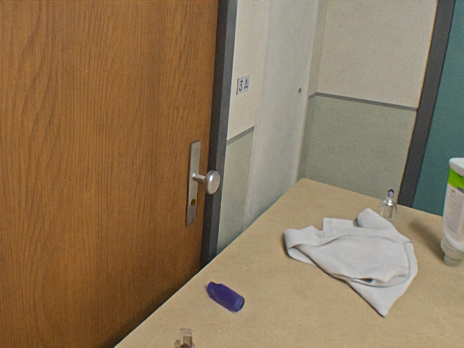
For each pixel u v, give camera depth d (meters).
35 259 0.631
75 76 0.624
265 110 1.255
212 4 0.900
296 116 1.523
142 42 0.734
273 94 1.284
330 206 1.175
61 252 0.674
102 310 0.798
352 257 0.909
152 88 0.785
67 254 0.687
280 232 1.041
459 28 1.308
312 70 1.565
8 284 0.598
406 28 1.406
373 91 1.522
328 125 1.662
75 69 0.621
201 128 0.969
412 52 1.408
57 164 0.630
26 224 0.604
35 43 0.555
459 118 1.358
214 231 1.089
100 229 0.743
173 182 0.915
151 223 0.876
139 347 0.685
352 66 1.555
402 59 1.434
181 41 0.832
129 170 0.778
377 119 1.531
